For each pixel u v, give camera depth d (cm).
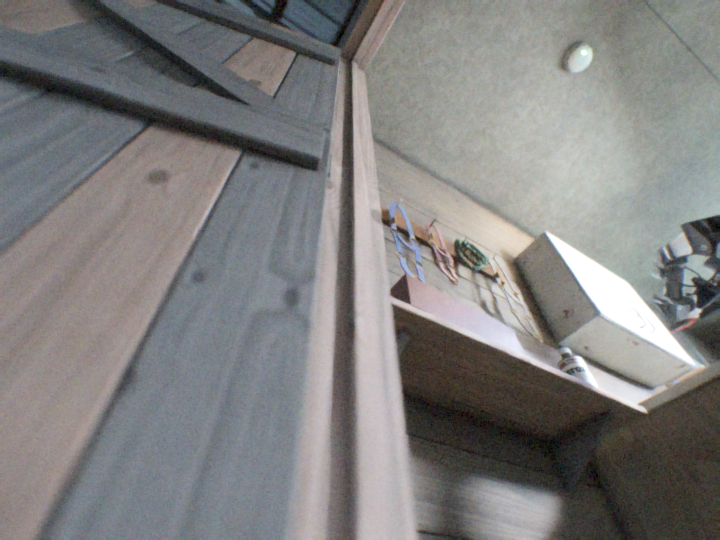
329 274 49.3
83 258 34.6
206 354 31.6
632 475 100.4
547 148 217.9
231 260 40.9
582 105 202.6
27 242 33.9
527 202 240.7
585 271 176.0
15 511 20.5
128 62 71.3
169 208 43.9
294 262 44.1
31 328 28.3
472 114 205.4
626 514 98.0
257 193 52.3
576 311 154.7
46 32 69.3
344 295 48.0
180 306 34.3
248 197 50.9
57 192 39.8
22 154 42.3
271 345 34.5
